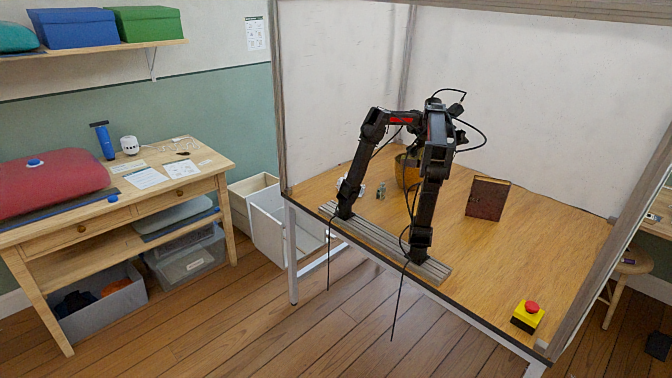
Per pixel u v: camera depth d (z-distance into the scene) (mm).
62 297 2044
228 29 2282
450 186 1810
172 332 1944
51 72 1738
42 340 1880
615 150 1492
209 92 2355
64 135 1876
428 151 1042
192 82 2249
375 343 1921
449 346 1919
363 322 2036
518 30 1588
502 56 1671
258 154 2851
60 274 1696
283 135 1566
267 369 1777
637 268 1832
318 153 1823
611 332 2026
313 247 2562
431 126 1115
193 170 1912
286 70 1491
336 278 2327
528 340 1043
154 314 2043
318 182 1807
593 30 1399
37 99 1740
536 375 1051
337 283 2290
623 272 1828
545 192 1751
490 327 1098
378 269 2410
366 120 1379
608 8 644
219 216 2142
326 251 2553
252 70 2520
